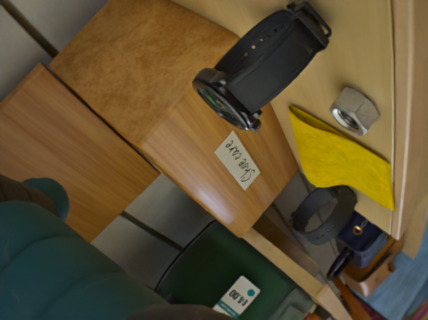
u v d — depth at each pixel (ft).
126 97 1.219
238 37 1.192
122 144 1.848
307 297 2.473
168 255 2.855
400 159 1.077
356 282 3.984
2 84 1.438
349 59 0.872
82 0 1.497
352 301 4.997
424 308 5.185
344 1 0.719
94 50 1.340
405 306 4.760
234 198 1.652
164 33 1.275
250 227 1.893
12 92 1.391
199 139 1.307
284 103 1.387
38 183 0.342
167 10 1.312
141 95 1.205
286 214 3.934
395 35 0.690
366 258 3.241
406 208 1.439
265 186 1.785
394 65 0.778
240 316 2.079
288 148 1.753
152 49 1.263
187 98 1.175
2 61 1.393
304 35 0.761
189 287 2.191
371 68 0.836
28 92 1.405
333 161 1.351
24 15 1.367
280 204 3.715
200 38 1.225
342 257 3.080
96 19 1.400
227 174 1.525
